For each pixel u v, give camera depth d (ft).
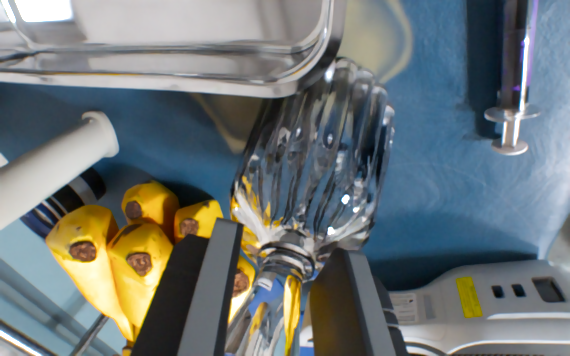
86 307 1.515
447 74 0.419
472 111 0.442
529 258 0.602
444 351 0.546
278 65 0.373
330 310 0.203
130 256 0.471
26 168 0.450
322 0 0.396
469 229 0.588
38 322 1.245
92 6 0.468
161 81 0.351
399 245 0.658
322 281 0.235
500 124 0.442
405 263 0.691
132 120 0.616
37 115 0.685
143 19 0.466
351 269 0.201
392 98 0.465
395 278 0.733
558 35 0.347
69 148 0.535
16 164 0.441
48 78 0.389
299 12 0.413
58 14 0.491
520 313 0.486
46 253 1.336
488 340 0.485
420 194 0.562
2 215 0.411
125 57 0.438
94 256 0.465
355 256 0.215
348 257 0.211
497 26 0.361
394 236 0.645
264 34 0.444
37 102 0.656
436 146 0.495
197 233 0.560
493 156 0.477
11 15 0.505
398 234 0.638
